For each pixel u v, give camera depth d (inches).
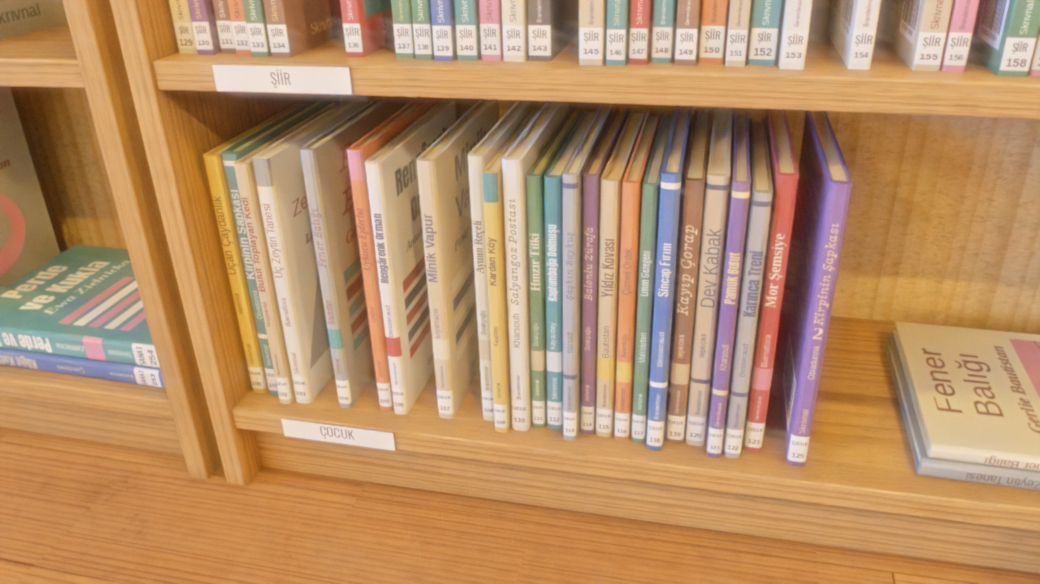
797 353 25.89
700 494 28.02
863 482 25.42
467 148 27.97
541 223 24.91
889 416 28.40
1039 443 25.07
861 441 27.22
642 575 26.91
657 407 26.31
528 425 28.27
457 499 30.43
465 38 22.43
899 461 26.25
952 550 26.72
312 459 31.52
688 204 23.47
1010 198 31.01
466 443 27.97
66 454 33.35
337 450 30.99
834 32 23.60
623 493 28.77
